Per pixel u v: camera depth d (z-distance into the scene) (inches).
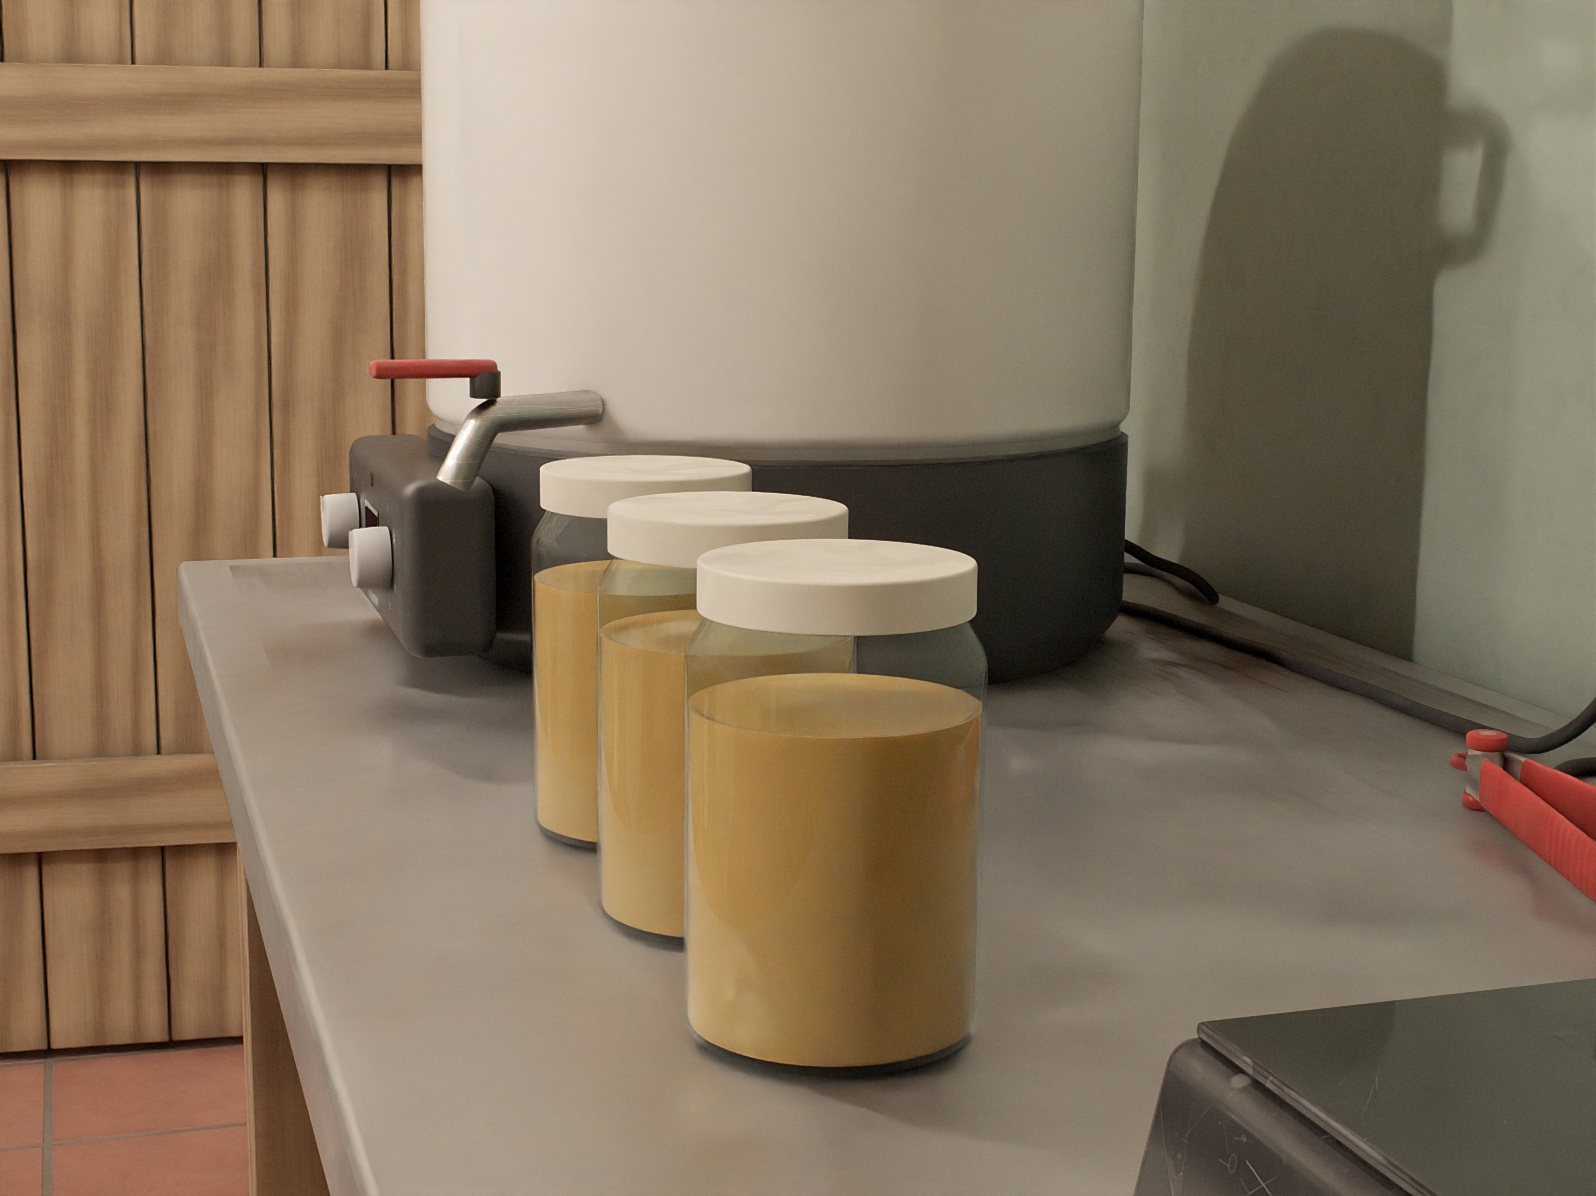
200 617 49.63
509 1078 24.03
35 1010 101.28
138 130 95.14
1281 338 51.69
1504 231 43.46
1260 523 52.98
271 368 99.04
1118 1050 25.05
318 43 97.08
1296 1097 17.20
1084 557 44.56
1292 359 51.26
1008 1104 23.52
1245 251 53.10
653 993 26.66
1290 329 51.29
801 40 39.72
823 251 40.39
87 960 101.45
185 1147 92.82
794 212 40.23
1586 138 40.97
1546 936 29.12
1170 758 38.20
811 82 39.86
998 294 41.70
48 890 100.51
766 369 40.70
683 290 40.64
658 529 27.51
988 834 33.50
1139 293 58.47
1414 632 47.01
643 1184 21.50
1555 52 41.71
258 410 99.12
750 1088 23.86
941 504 41.83
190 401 98.37
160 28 95.46
